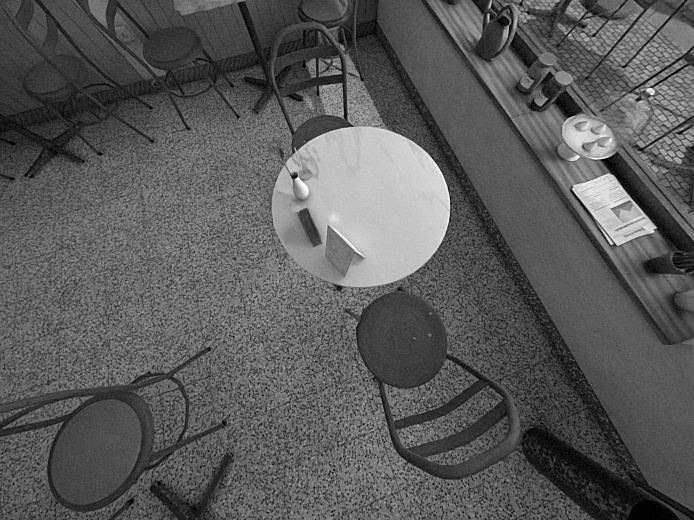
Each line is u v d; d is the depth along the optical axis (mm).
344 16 1510
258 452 1206
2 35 1423
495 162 1295
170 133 1832
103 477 805
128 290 1470
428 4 1347
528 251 1280
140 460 826
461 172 1600
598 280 978
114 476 806
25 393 1309
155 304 1441
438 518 1114
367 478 1165
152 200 1658
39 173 1746
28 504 1163
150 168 1739
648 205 930
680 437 882
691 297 786
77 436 842
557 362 1300
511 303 1399
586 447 1184
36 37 1477
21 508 1158
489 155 1320
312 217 709
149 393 1296
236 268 1500
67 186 1707
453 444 573
